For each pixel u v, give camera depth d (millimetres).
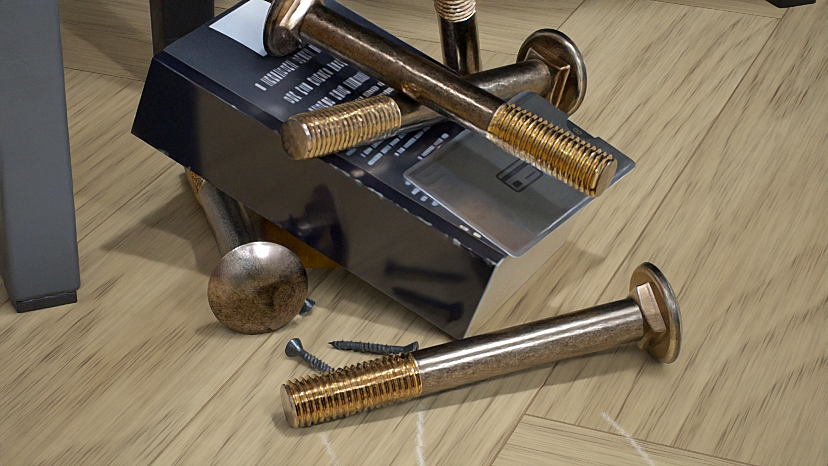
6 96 752
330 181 776
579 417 732
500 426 726
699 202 900
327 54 830
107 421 726
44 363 764
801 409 739
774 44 1081
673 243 862
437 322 779
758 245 861
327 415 718
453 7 821
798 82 1031
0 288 818
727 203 899
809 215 889
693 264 844
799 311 808
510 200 782
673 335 745
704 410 738
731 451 712
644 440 719
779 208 895
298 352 764
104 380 753
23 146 764
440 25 836
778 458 709
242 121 785
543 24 1105
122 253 848
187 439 716
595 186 752
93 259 842
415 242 768
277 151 783
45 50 750
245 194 800
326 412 717
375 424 726
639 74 1039
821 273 838
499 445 714
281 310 779
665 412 736
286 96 798
